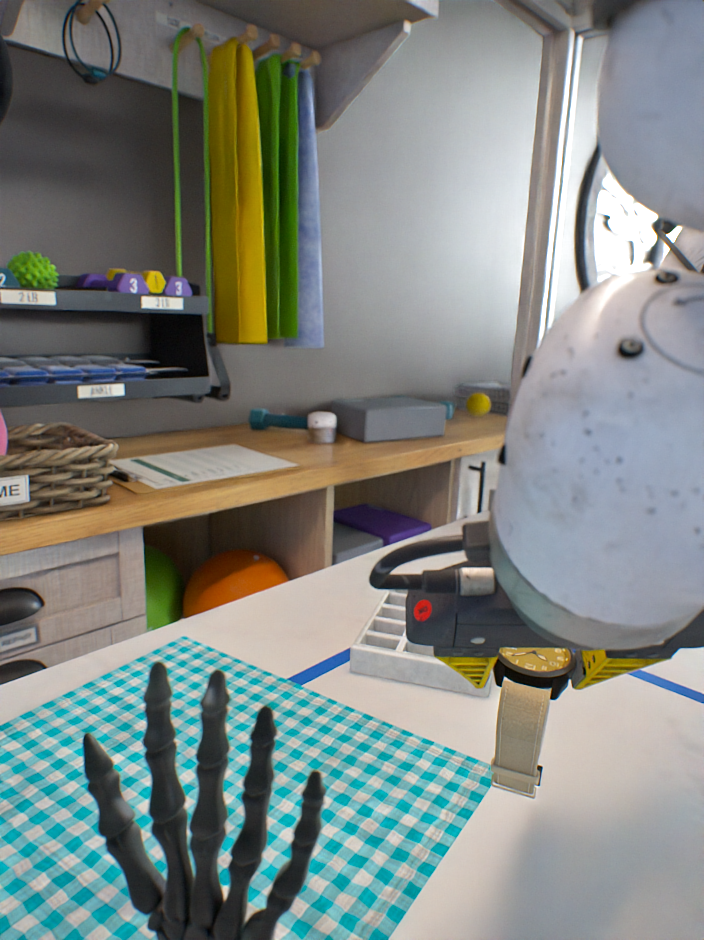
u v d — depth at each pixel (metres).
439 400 2.182
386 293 1.903
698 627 0.264
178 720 0.481
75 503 0.896
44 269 1.070
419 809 0.404
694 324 0.148
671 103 0.126
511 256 2.321
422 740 0.470
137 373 1.178
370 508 1.666
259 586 1.244
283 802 0.406
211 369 1.532
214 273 1.430
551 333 0.171
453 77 1.931
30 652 0.887
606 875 0.363
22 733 0.460
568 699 0.530
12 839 0.370
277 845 0.373
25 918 0.323
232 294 1.391
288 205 1.455
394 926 0.327
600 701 0.529
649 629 0.200
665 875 0.364
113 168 1.286
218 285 1.426
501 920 0.333
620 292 0.162
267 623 0.637
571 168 2.495
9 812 0.389
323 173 1.656
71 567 0.913
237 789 0.415
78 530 0.879
